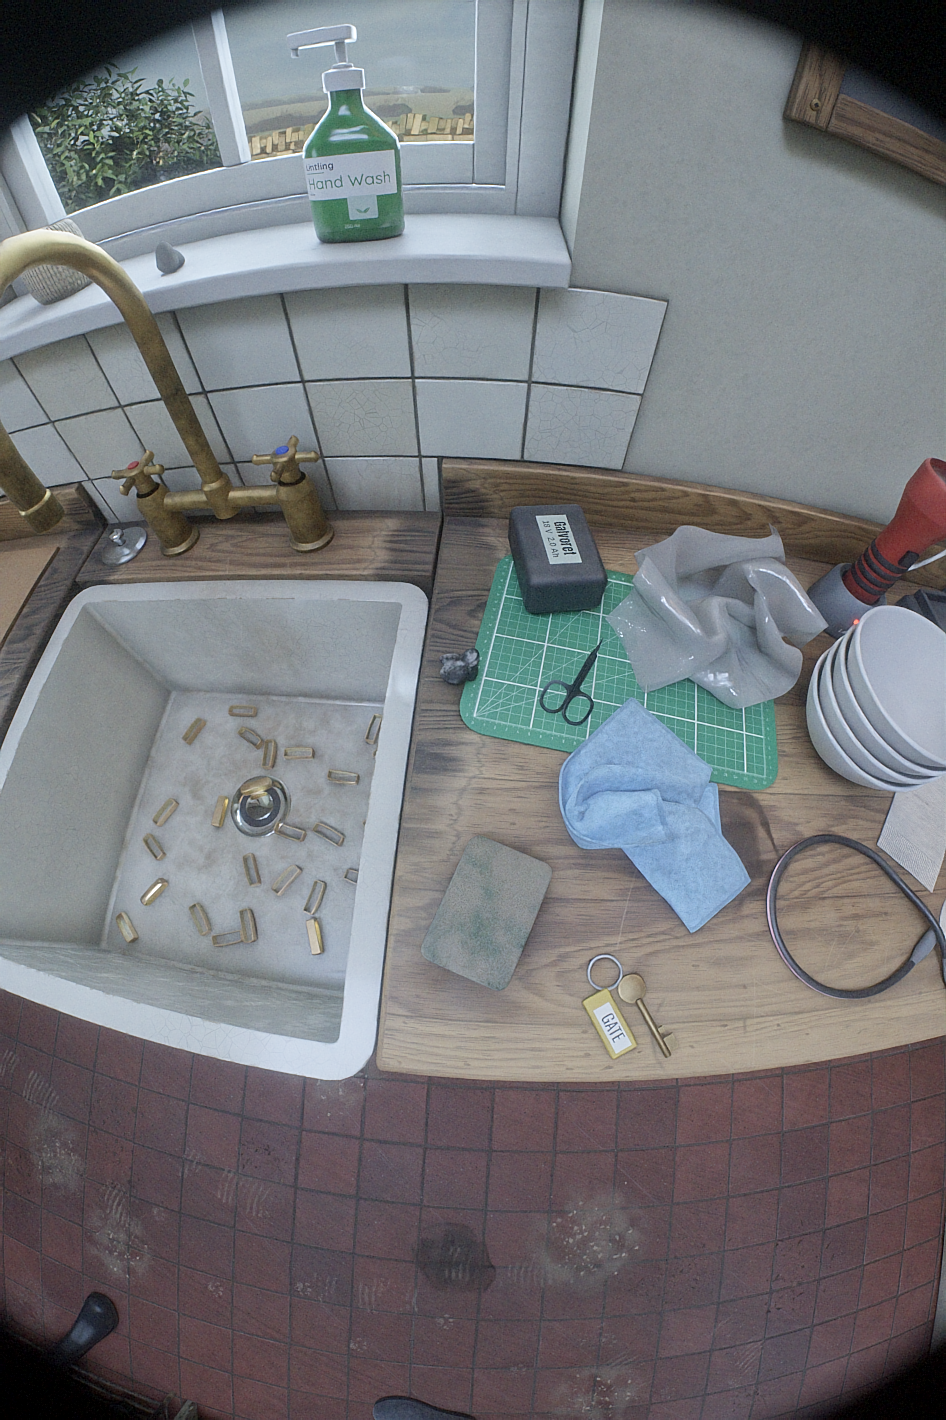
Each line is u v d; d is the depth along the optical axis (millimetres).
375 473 477
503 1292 772
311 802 617
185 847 584
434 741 400
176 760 637
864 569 402
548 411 401
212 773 630
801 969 315
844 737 328
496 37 201
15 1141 820
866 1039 294
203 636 547
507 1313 746
